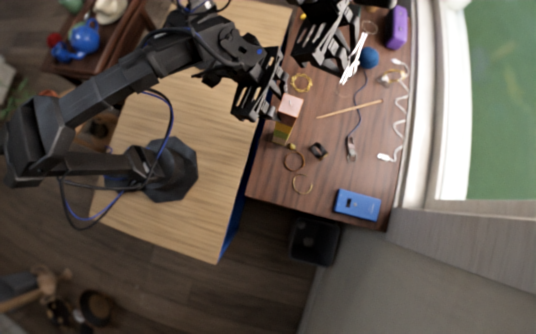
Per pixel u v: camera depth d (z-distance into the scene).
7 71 1.193
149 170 0.510
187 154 0.648
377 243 0.684
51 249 1.185
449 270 0.369
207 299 1.153
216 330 1.128
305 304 1.146
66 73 0.720
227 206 0.636
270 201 0.632
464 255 0.330
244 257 1.184
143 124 0.671
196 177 0.639
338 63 0.280
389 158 0.640
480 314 0.262
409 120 0.662
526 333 0.171
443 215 0.417
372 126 0.660
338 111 0.660
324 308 0.920
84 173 0.346
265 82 0.344
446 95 0.607
